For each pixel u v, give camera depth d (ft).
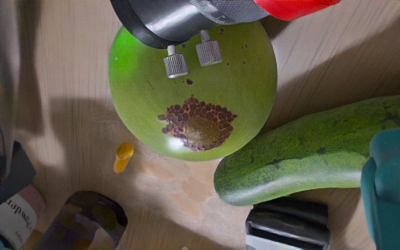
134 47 0.732
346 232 1.261
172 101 0.711
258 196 1.021
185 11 0.573
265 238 1.209
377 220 0.280
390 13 0.784
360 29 0.822
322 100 0.963
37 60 1.167
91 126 1.293
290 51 0.903
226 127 0.731
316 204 1.185
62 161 1.479
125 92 0.746
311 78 0.932
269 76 0.762
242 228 1.417
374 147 0.318
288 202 1.192
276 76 0.792
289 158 0.921
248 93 0.730
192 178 1.295
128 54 0.737
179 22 0.591
